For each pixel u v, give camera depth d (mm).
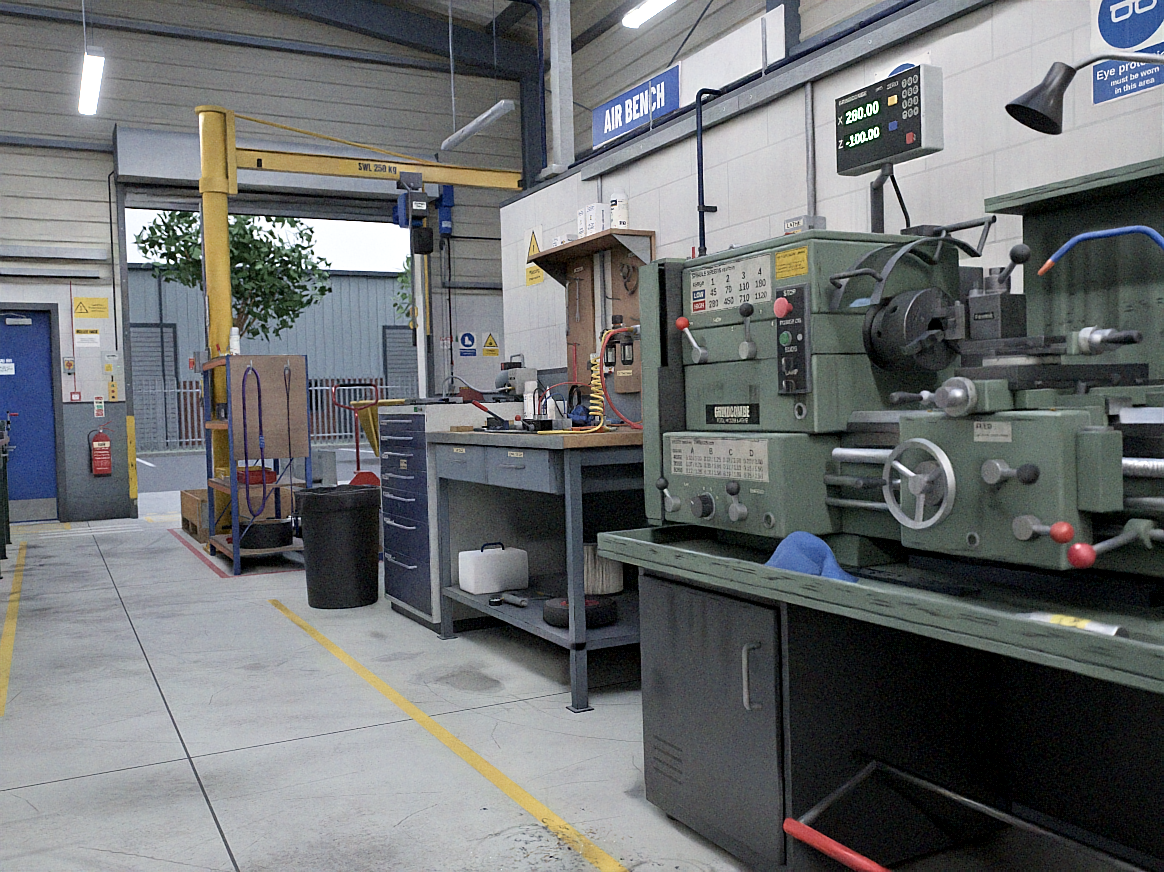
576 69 11098
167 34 10247
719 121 3583
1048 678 2126
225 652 4268
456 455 4121
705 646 2187
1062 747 2103
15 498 9865
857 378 2068
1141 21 2232
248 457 6322
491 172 8393
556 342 4824
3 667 4127
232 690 3676
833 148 3104
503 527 4596
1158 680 1205
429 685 3661
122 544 8036
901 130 2288
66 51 9879
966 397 1574
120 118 10093
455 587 4375
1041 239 2233
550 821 2431
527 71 11796
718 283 2291
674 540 2505
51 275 9764
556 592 4186
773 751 1994
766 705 2008
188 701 3552
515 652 4113
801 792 1987
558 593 4163
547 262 4618
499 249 11964
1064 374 1631
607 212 4169
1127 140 2273
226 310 7392
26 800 2674
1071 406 1587
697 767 2234
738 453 2141
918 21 2741
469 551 4303
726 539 2442
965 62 2656
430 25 11270
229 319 7415
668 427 2416
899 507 1888
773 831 2004
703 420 2365
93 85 7927
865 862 1733
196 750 3029
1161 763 1917
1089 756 2049
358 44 11159
